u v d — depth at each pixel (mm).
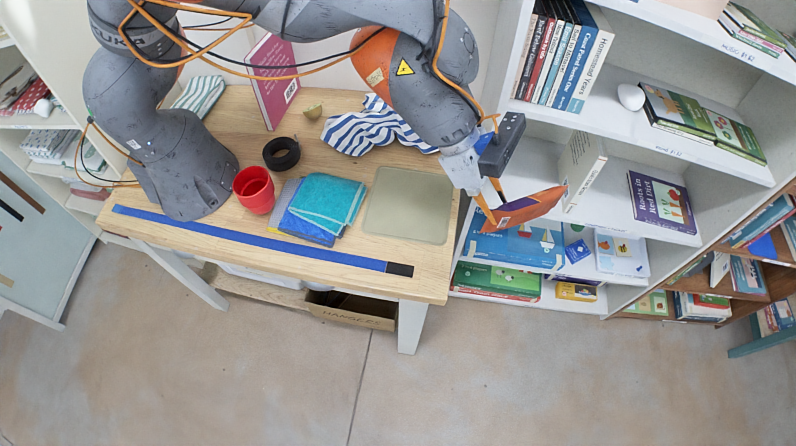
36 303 1196
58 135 1011
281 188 828
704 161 584
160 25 271
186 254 837
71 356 1298
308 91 1017
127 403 1217
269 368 1354
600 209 893
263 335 1427
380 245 749
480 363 1368
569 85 574
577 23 470
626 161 990
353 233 764
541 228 1169
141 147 583
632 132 609
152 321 1433
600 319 1437
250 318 1464
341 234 752
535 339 1411
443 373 1351
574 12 493
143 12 248
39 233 1202
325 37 356
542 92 606
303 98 1000
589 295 1378
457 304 1503
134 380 1277
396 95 442
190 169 700
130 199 821
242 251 741
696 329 1373
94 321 1408
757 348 1095
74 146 1049
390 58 405
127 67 464
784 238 832
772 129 562
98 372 1275
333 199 768
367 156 876
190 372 1322
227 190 804
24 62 900
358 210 783
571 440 1174
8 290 1035
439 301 698
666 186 918
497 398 1289
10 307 1038
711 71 642
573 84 570
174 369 1323
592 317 1448
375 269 720
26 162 1050
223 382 1311
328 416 1260
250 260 731
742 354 1194
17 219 1042
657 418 1175
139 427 1167
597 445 1150
